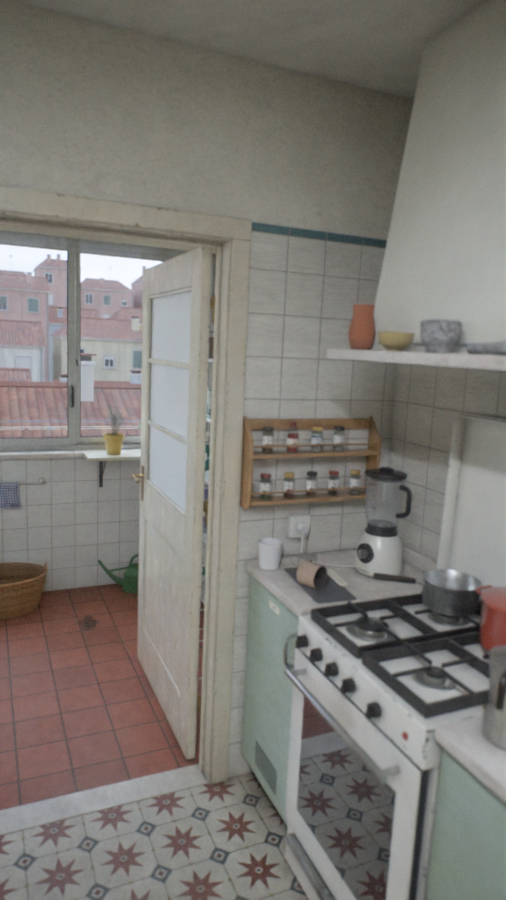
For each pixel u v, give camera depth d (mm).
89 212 1876
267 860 2061
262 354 2193
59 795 2310
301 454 2238
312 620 1840
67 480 4088
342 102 2152
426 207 1745
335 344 2303
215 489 2260
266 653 2182
